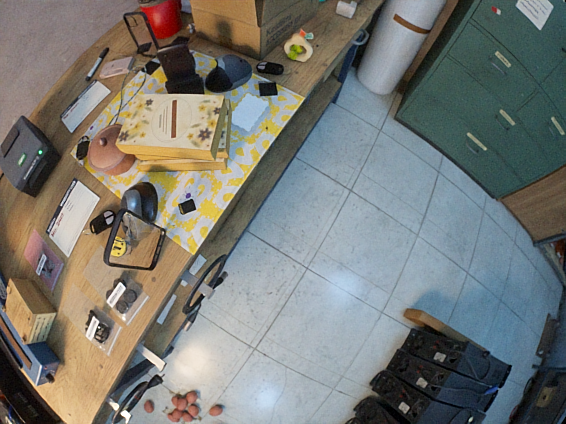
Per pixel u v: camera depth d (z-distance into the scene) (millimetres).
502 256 1310
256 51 555
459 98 1042
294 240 1334
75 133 529
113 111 542
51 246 452
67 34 512
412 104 1325
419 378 883
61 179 495
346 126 1522
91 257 451
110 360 396
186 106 401
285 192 1400
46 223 466
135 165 503
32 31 375
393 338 1195
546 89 522
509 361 1075
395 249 1327
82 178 496
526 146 875
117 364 395
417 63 1452
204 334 1198
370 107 1571
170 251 460
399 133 1525
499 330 1162
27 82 480
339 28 637
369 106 1573
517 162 1010
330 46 609
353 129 1518
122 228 434
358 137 1503
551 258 1186
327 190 1408
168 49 402
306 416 1076
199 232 469
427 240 1341
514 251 1319
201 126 390
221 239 1119
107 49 600
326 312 1239
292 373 1150
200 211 479
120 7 624
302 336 1205
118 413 419
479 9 534
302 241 1333
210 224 473
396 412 953
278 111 540
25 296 349
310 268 1298
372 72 1445
